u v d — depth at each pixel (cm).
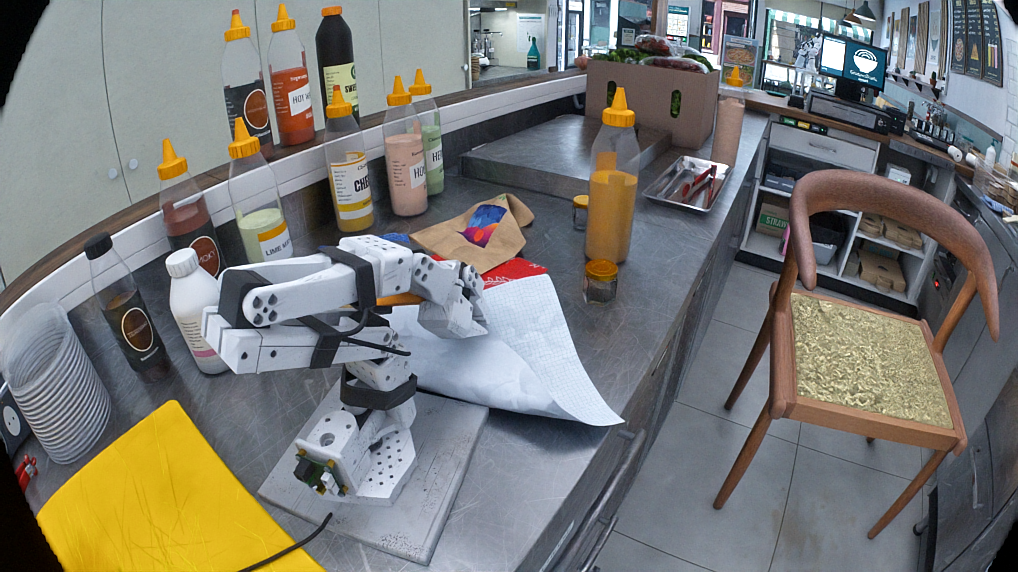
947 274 149.8
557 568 38.7
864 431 83.8
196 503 30.3
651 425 102.5
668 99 126.4
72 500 24.8
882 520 95.8
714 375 172.3
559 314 52.5
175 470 32.8
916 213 101.3
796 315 117.2
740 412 154.5
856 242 243.9
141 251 50.7
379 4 172.3
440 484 36.2
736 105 106.9
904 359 97.5
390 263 30.8
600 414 44.2
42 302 36.0
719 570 102.9
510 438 42.3
